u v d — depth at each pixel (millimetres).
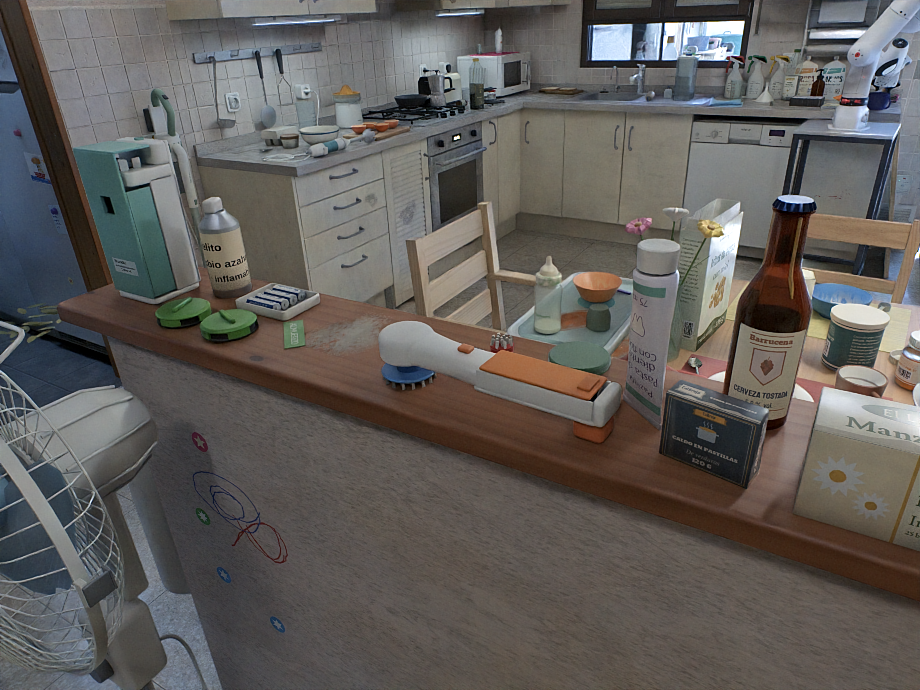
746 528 483
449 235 1732
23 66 2361
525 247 4399
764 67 3994
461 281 1811
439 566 765
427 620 826
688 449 529
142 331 817
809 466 459
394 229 3380
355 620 921
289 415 793
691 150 3862
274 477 872
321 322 814
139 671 821
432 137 3500
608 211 4285
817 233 1993
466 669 828
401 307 3582
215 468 945
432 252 1673
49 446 658
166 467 1025
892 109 3370
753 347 544
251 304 839
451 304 3593
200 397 883
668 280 525
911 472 425
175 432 962
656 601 613
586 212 4367
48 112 2401
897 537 448
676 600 600
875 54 2966
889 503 441
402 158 3318
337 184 2937
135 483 1110
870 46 2938
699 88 4209
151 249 860
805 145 3475
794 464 532
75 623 1768
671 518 514
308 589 954
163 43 2700
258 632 1109
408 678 913
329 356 732
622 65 4438
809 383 1298
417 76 4223
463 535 719
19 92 2505
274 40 3182
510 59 4398
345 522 829
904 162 3834
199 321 824
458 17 4485
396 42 3973
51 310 2549
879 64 3171
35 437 617
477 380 604
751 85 3915
